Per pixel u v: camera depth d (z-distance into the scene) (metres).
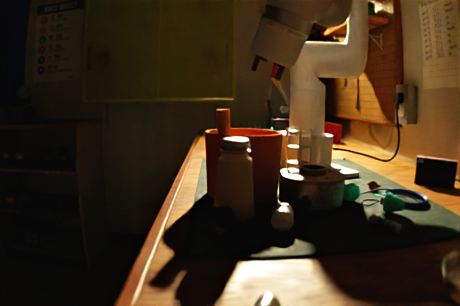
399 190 0.552
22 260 1.908
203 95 2.066
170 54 2.023
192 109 2.247
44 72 2.169
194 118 2.257
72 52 2.158
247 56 2.205
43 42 2.137
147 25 1.973
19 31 2.006
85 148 1.936
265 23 0.462
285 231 0.401
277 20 0.446
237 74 2.221
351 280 0.284
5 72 1.993
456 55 0.626
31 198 1.920
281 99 2.253
